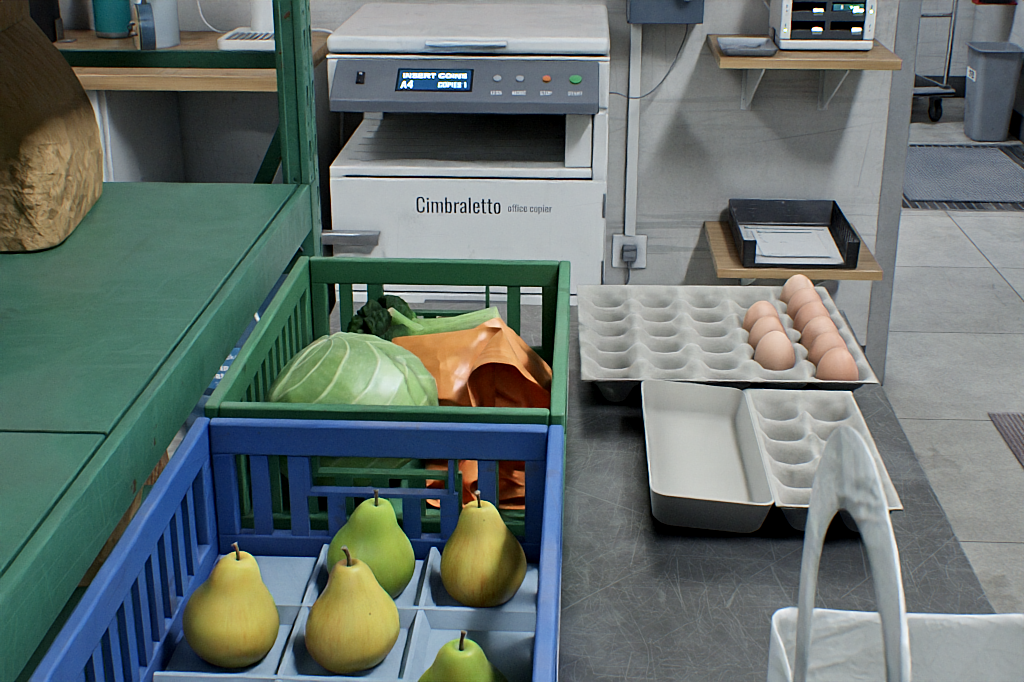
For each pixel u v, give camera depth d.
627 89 3.310
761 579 1.118
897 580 0.356
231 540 1.123
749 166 3.360
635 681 0.988
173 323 1.200
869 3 2.968
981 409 3.408
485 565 1.030
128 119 2.983
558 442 1.054
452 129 3.129
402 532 1.056
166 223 1.487
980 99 6.044
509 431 1.077
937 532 1.190
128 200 1.574
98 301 1.253
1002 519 2.883
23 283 1.301
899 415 3.374
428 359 1.294
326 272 1.484
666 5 3.108
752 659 1.013
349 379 1.161
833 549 1.163
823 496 0.465
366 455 1.090
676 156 3.361
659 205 3.406
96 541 0.935
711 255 3.202
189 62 1.639
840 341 1.471
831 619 0.576
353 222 2.829
